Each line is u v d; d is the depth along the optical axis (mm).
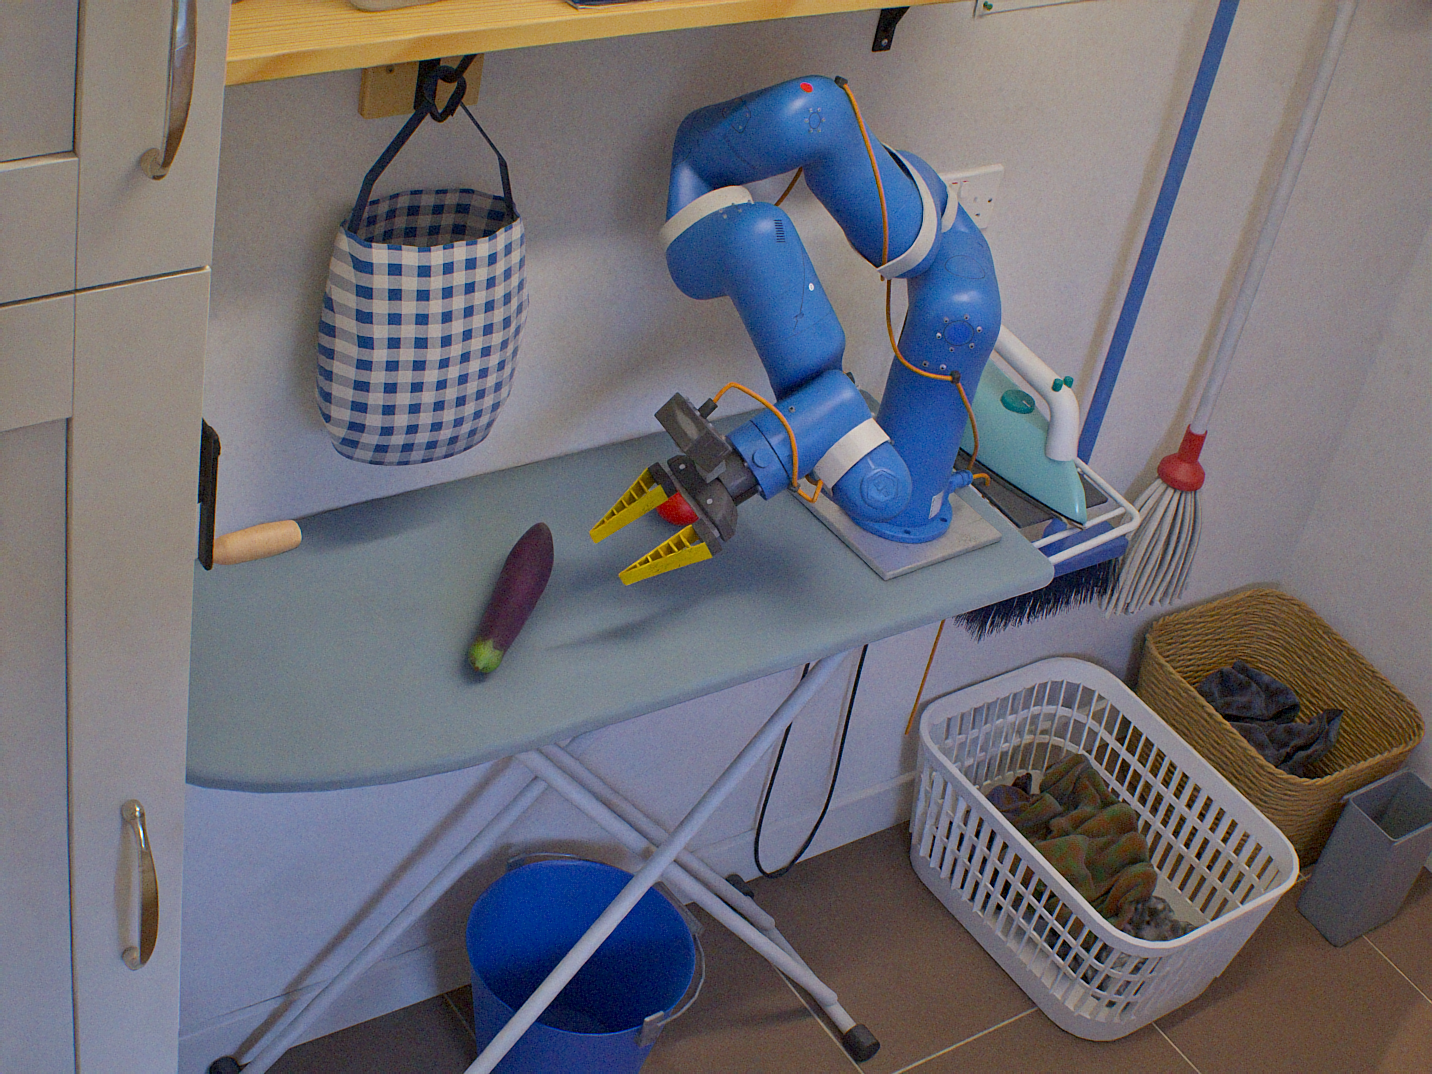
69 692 1426
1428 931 3324
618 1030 2851
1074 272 2740
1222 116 2722
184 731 1506
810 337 2058
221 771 1912
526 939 2804
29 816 1477
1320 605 3543
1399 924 3325
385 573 2172
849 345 2570
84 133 1174
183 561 1410
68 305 1237
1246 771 3205
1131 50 2539
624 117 2151
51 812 1487
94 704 1439
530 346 2270
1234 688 3484
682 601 2225
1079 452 2872
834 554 2337
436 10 1741
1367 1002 3175
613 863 2948
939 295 2198
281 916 2603
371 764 1954
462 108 2027
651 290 2323
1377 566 3422
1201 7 2565
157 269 1259
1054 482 2472
